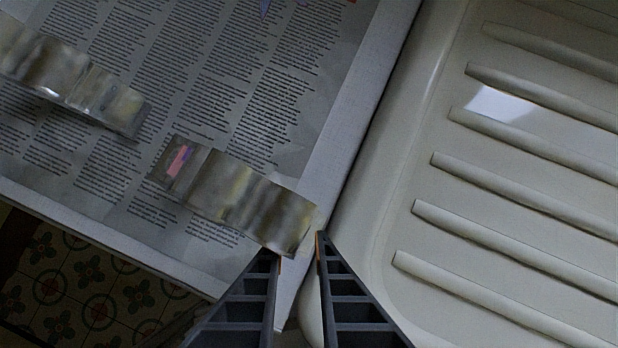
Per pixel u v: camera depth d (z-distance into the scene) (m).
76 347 1.000
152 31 0.235
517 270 0.202
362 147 0.214
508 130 0.211
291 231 0.124
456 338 0.195
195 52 0.232
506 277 0.201
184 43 0.233
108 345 1.000
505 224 0.207
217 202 0.115
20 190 0.216
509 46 0.229
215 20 0.236
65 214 0.213
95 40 0.235
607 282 0.194
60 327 1.011
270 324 0.097
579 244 0.204
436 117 0.221
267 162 0.216
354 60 0.229
